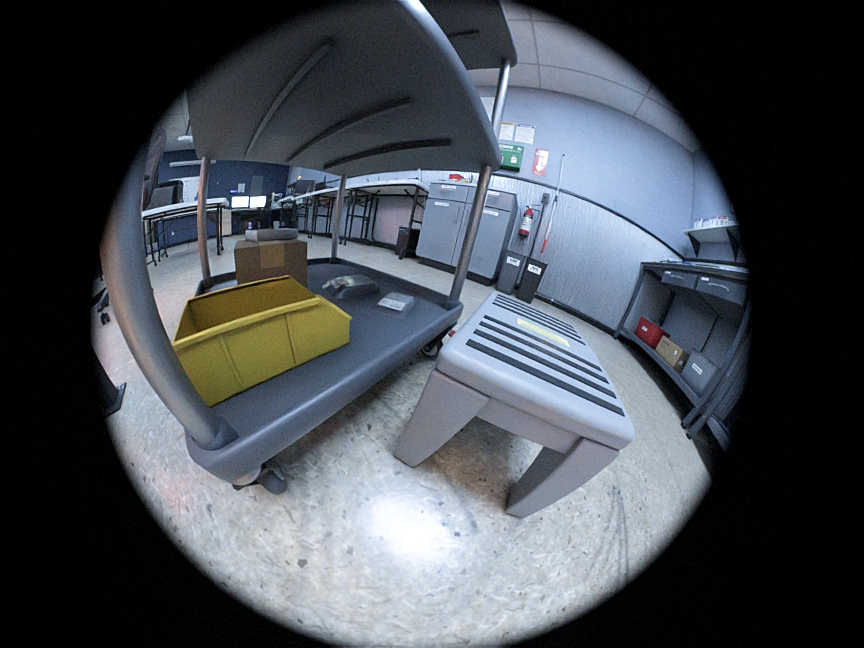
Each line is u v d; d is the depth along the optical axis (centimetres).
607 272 124.3
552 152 112.4
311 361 18.6
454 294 39.6
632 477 15.1
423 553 11.3
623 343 124.5
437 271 170.1
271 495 12.4
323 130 18.0
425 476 21.9
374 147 26.4
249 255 21.7
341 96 10.2
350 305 33.5
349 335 25.0
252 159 21.8
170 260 77.8
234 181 254.6
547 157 118.1
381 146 25.8
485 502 18.4
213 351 8.6
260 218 327.8
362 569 8.1
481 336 17.6
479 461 25.1
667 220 58.5
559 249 149.1
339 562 8.1
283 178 384.2
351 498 16.6
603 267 125.9
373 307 34.8
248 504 9.4
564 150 103.7
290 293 22.2
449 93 9.8
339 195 49.5
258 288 17.6
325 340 19.6
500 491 20.0
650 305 98.6
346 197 269.5
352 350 22.3
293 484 15.3
